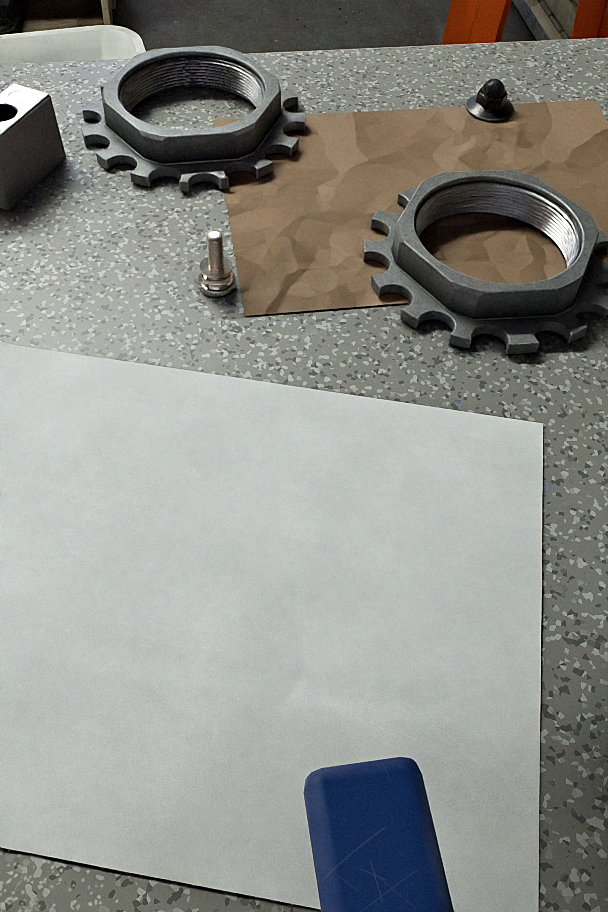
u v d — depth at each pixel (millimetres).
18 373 407
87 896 277
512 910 279
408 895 123
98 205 485
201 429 391
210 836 288
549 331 435
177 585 343
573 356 428
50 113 484
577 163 523
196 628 332
